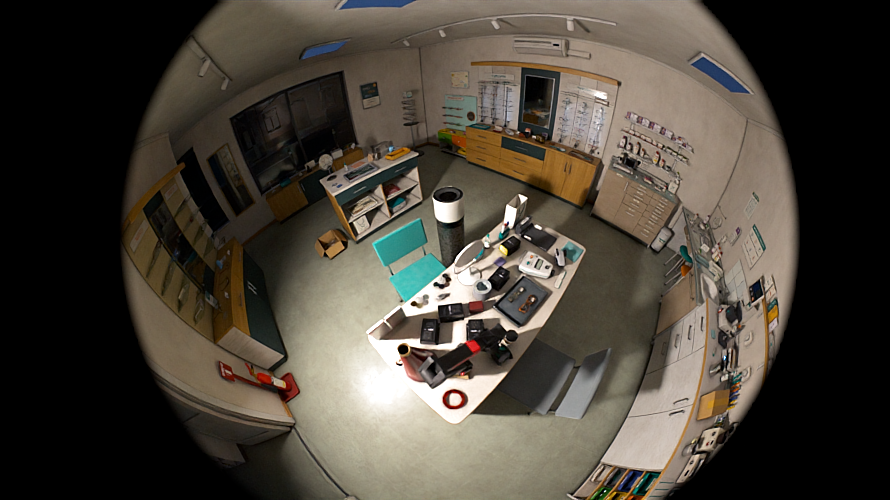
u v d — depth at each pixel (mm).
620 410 974
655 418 543
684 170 1602
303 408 1053
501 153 3386
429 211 3002
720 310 585
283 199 2796
